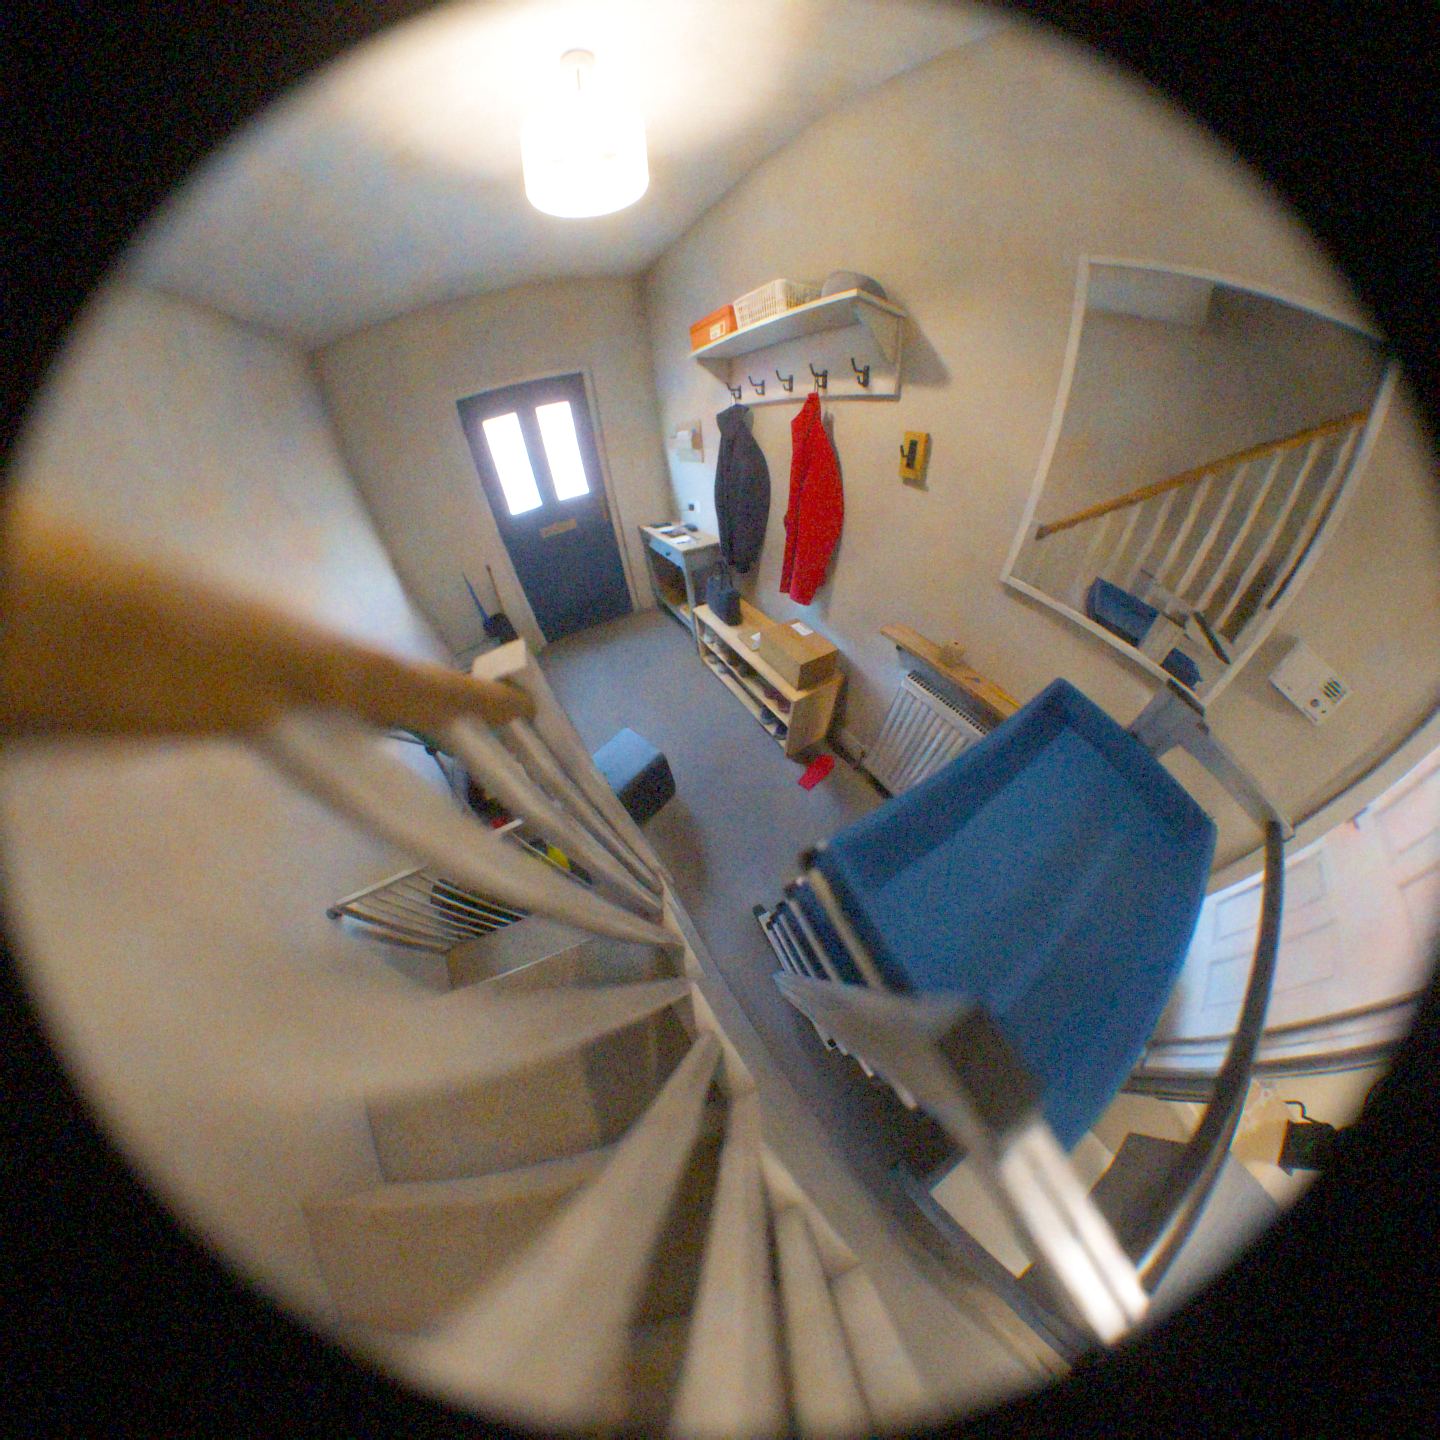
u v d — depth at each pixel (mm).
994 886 288
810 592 1285
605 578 2529
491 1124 273
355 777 87
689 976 646
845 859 283
